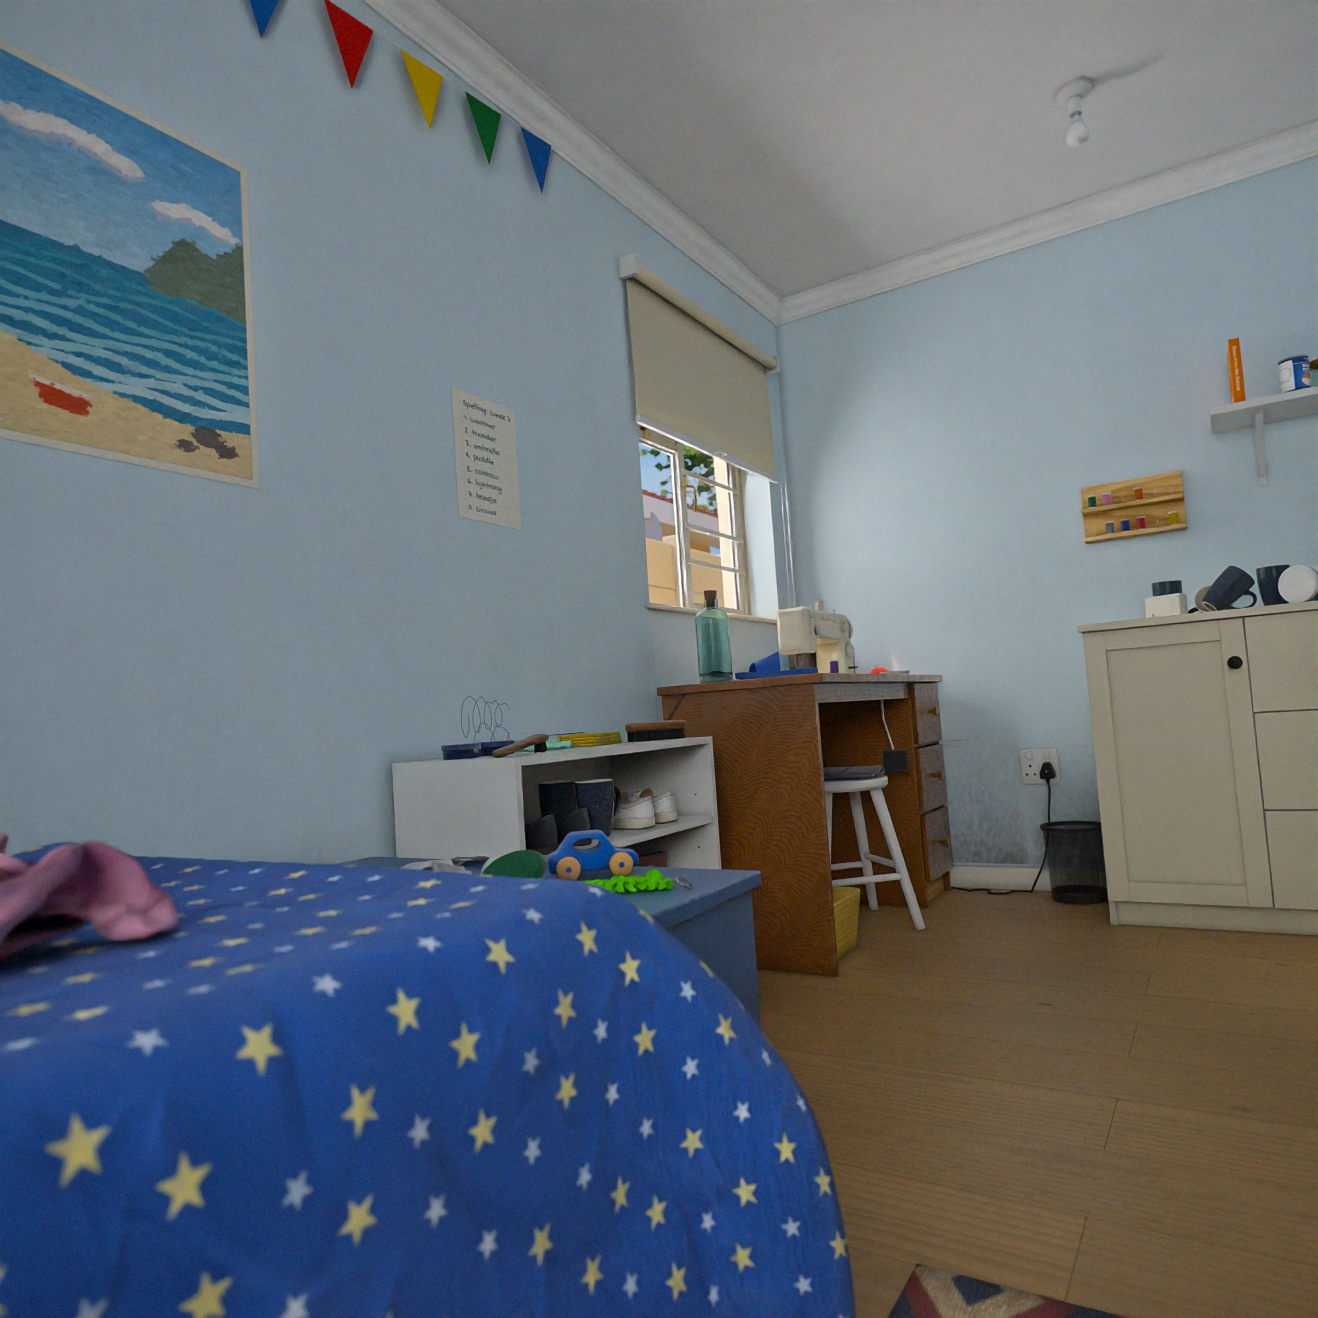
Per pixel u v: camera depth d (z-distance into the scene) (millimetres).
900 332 3360
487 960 602
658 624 2671
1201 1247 1070
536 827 1710
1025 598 3111
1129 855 2522
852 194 2864
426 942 583
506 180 2249
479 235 2144
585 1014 662
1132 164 2803
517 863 1092
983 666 3182
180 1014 454
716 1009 739
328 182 1776
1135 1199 1179
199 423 1501
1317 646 2295
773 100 2397
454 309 2048
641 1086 693
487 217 2174
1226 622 2401
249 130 1634
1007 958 2295
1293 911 2340
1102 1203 1175
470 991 579
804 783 2286
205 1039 445
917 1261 1079
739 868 2381
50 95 1346
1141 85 2437
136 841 1357
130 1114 403
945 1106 1485
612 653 2457
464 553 2006
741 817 2380
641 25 2108
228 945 617
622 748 1874
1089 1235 1108
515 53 2169
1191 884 2435
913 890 2666
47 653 1277
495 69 2179
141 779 1372
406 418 1895
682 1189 708
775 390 3567
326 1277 460
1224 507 2803
